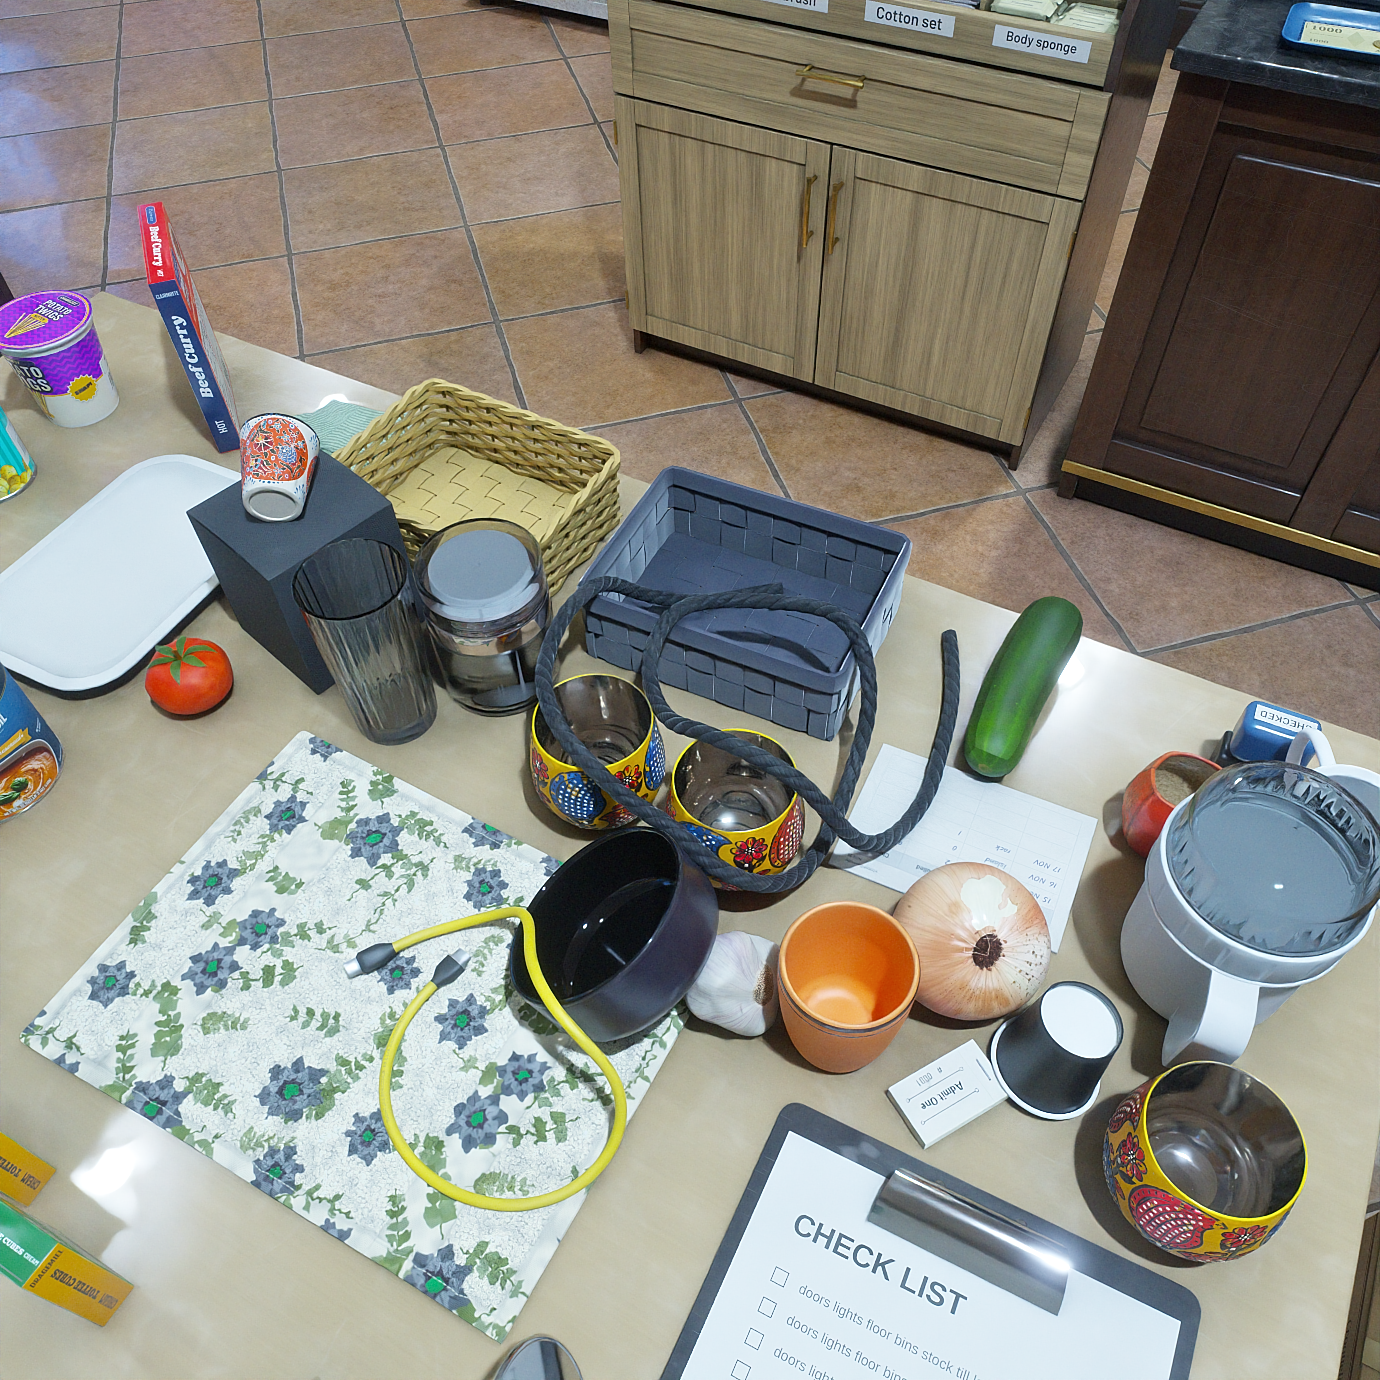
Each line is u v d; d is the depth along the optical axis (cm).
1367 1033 66.2
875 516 225.5
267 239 294.3
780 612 87.3
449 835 75.2
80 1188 62.1
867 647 74.8
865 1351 56.2
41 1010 68.6
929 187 198.1
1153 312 188.5
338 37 371.1
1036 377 213.8
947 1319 57.0
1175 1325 56.7
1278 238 172.1
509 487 96.7
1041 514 225.1
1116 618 207.6
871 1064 65.6
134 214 303.4
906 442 239.4
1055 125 181.5
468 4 385.9
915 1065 65.5
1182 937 59.1
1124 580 213.5
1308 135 160.5
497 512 94.7
